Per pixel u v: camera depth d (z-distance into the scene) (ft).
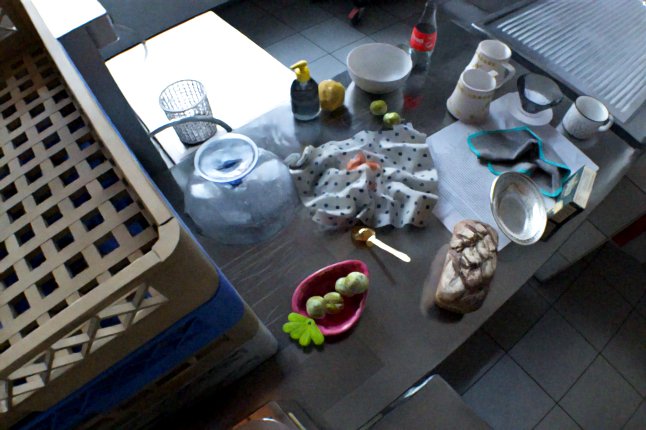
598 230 3.858
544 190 2.664
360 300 2.192
